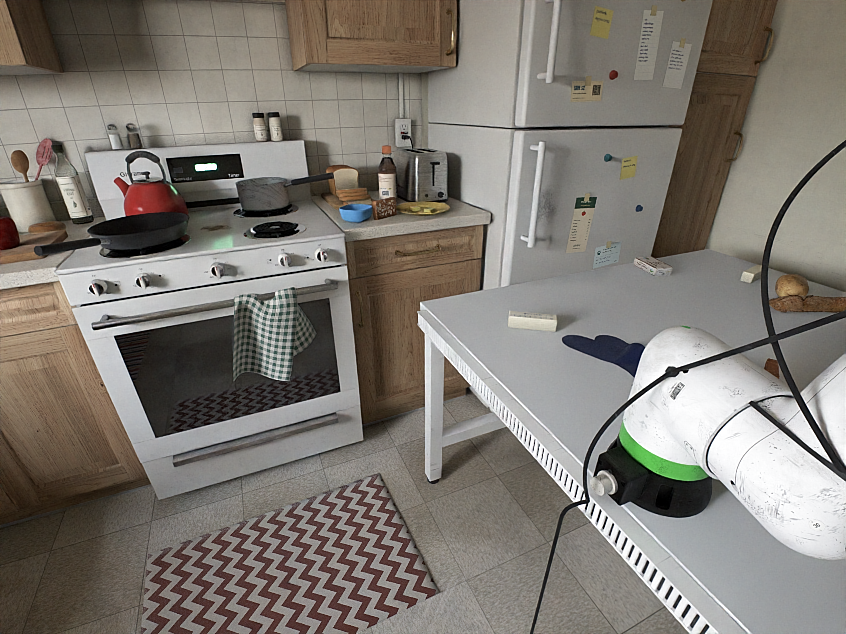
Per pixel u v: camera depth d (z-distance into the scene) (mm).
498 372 906
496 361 945
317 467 1619
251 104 1585
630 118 1424
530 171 1355
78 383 1223
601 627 1099
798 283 1163
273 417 1459
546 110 1282
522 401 817
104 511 1433
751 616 459
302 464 1633
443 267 1561
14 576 1217
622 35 1273
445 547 1318
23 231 1349
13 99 1302
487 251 1609
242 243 1191
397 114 1820
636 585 1197
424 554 1297
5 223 1081
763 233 1912
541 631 1095
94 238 1007
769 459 391
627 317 1133
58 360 1171
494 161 1448
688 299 1235
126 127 1409
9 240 1099
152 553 1291
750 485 404
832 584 486
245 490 1521
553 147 1350
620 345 997
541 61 1206
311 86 1640
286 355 1290
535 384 866
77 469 1331
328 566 1258
